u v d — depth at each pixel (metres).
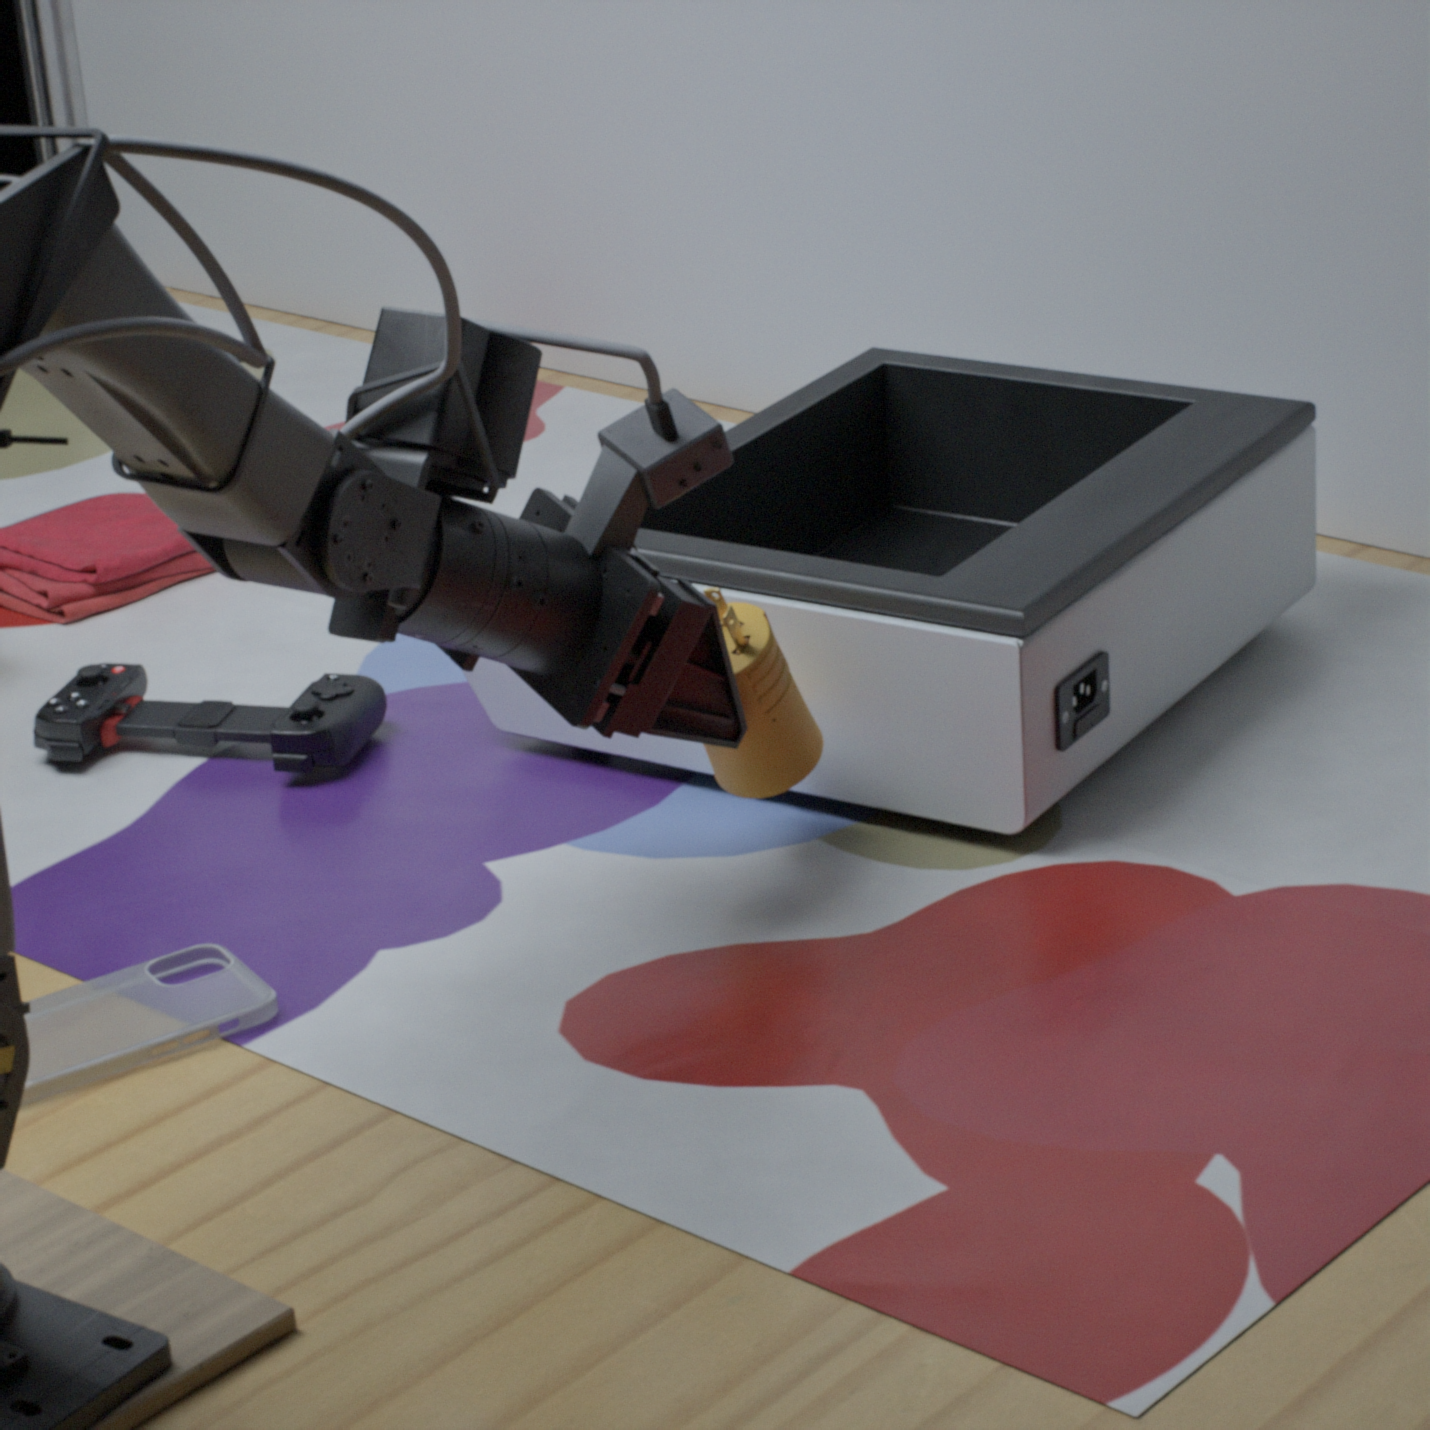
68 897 1.678
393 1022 1.540
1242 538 1.791
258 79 2.483
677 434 1.528
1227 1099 1.429
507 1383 1.281
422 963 1.589
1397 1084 1.431
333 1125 1.463
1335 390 1.961
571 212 2.318
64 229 1.223
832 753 1.683
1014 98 2.041
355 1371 1.295
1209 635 1.775
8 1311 1.303
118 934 1.638
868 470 1.954
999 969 1.546
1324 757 1.725
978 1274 1.324
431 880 1.668
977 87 2.057
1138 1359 1.265
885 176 2.127
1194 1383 1.251
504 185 2.352
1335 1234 1.332
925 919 1.595
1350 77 1.885
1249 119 1.938
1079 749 1.670
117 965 1.609
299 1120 1.469
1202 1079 1.446
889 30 2.086
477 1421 1.261
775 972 1.558
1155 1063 1.460
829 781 1.691
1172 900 1.595
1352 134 1.897
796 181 2.176
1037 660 1.618
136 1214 1.408
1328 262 1.935
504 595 1.494
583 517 1.542
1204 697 1.801
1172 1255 1.326
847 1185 1.389
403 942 1.610
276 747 1.771
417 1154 1.436
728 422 2.253
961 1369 1.269
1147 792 1.702
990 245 2.091
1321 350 1.958
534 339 1.507
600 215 2.301
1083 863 1.636
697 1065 1.486
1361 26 1.870
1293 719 1.769
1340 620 1.882
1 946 1.271
